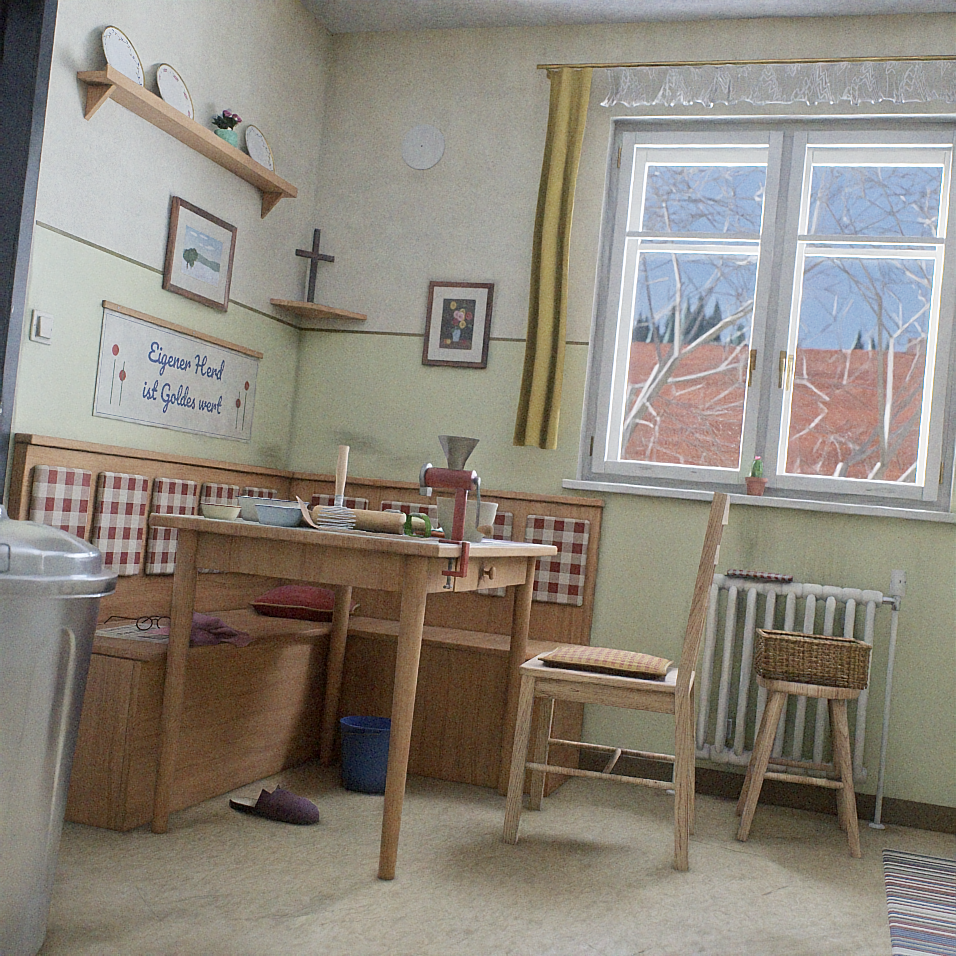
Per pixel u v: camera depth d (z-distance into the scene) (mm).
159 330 3538
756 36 3978
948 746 3668
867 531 3777
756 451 3972
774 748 3705
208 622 3213
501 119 4234
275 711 3527
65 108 3058
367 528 3145
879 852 3334
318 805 3243
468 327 4209
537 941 2362
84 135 3140
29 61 2938
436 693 3725
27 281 2977
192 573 2854
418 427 4259
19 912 1929
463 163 4268
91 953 2085
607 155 4113
